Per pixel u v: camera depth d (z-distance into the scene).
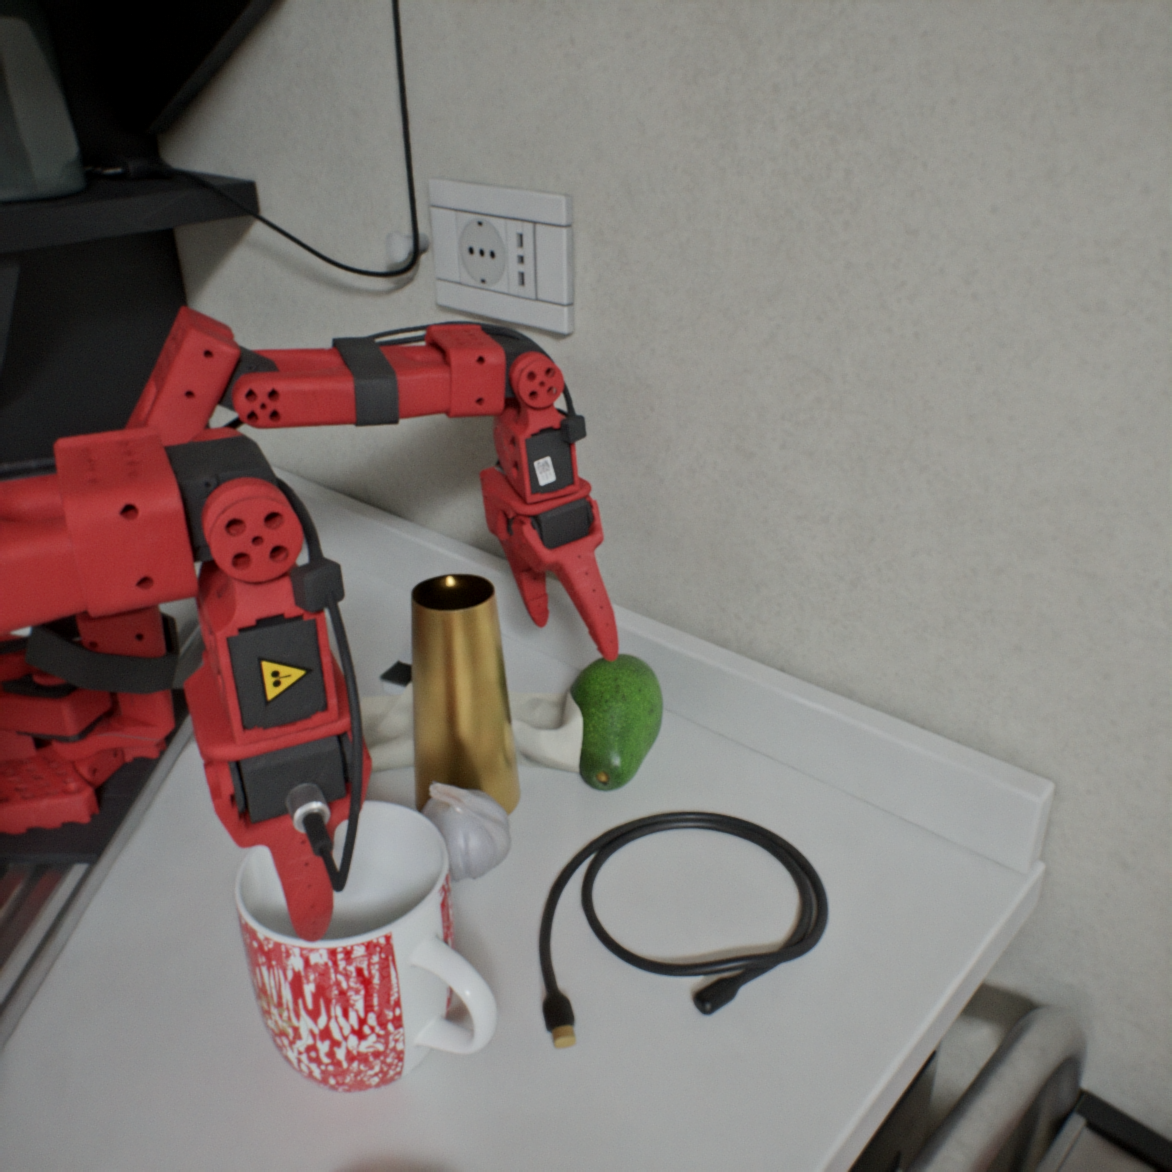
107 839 0.553
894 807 0.613
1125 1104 0.621
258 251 0.873
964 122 0.490
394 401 0.531
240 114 0.826
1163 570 0.502
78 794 0.556
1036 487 0.527
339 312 0.833
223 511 0.292
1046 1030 0.549
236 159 0.849
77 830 0.557
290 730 0.327
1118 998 0.599
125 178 0.838
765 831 0.597
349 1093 0.464
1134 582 0.513
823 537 0.617
